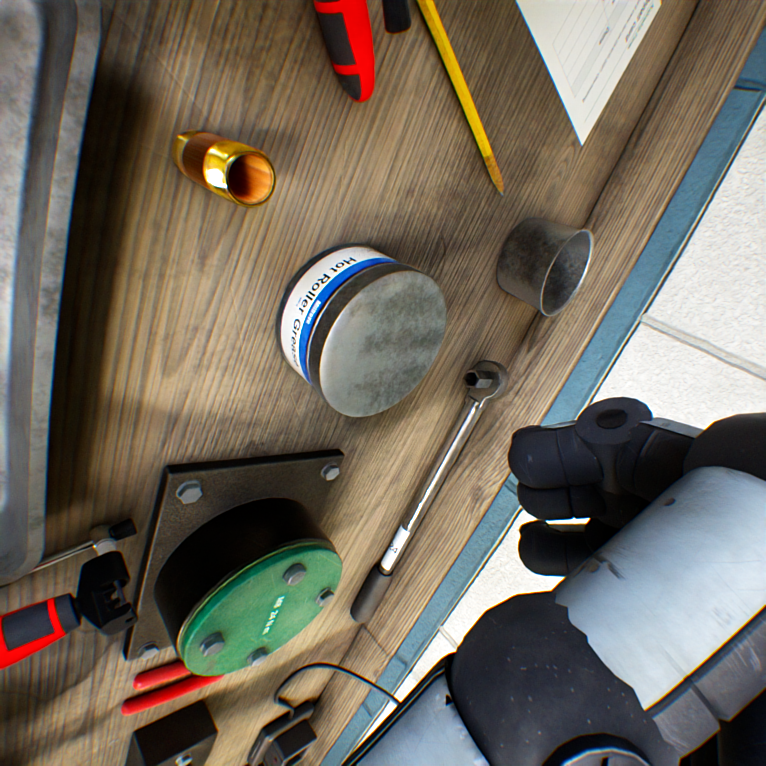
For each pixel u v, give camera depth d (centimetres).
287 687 59.9
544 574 17.9
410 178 26.6
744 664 5.3
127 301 19.3
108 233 17.3
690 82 38.2
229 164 13.5
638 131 41.5
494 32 24.6
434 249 31.6
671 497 7.2
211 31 15.8
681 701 5.3
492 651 6.4
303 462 32.7
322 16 17.0
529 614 6.7
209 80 16.7
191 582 26.1
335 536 44.9
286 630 33.0
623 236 42.5
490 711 5.8
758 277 36.3
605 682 5.5
